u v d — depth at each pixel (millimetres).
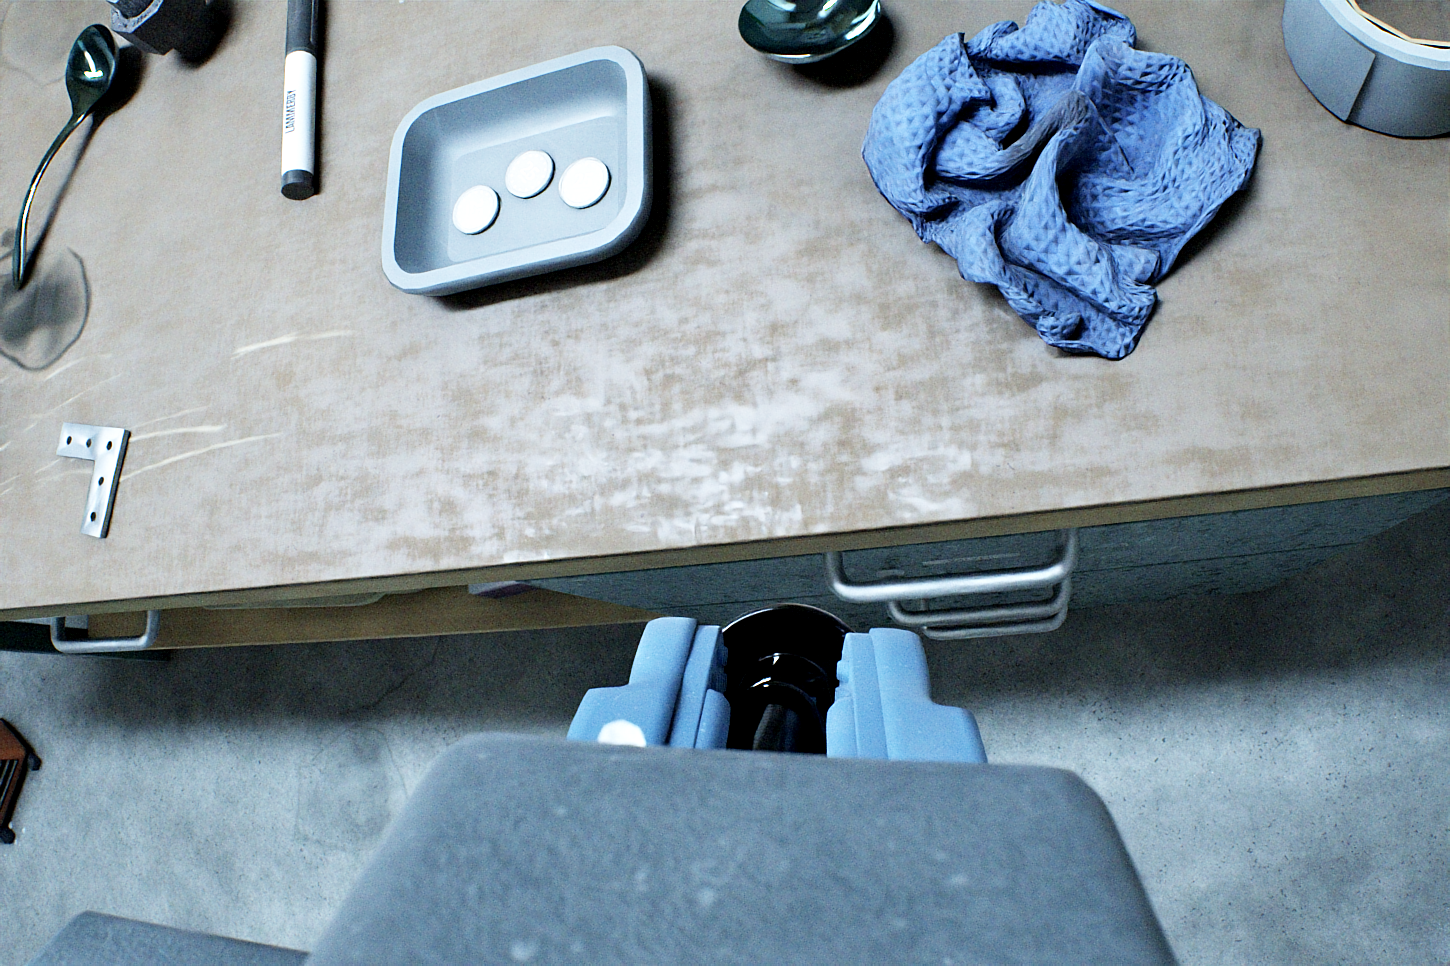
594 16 442
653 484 384
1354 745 1024
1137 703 1111
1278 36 340
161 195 520
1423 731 1001
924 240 357
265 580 437
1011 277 336
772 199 392
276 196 486
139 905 1517
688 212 403
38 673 1700
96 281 525
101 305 519
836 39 395
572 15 446
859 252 376
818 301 377
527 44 451
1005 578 430
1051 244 326
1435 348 303
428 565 410
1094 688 1130
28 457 516
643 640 127
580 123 427
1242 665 1081
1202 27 350
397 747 1408
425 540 413
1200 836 1059
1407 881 975
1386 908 976
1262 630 1082
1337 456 308
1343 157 324
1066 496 335
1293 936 1003
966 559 590
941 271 364
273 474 448
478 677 1387
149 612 600
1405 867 979
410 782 1390
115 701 1615
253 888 1446
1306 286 321
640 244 407
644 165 386
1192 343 330
